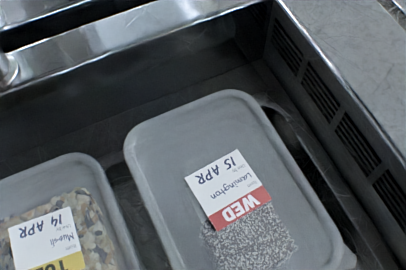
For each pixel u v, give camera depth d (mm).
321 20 379
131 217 425
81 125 432
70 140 431
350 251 398
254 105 448
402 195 327
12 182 408
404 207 330
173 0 391
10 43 395
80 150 425
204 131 440
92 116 428
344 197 397
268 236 307
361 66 353
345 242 402
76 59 357
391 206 348
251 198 317
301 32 377
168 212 428
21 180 409
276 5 400
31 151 424
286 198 435
